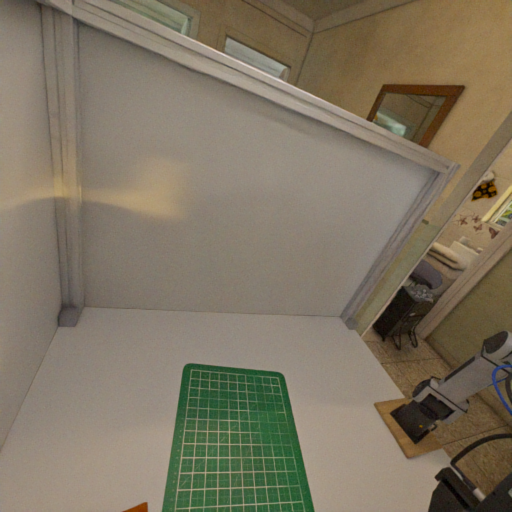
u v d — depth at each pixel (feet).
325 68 9.372
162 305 2.695
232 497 1.602
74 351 2.051
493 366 1.822
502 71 4.425
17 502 1.313
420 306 7.312
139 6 18.014
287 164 2.192
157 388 2.021
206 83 1.708
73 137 1.572
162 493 1.520
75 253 1.989
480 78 4.720
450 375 2.107
